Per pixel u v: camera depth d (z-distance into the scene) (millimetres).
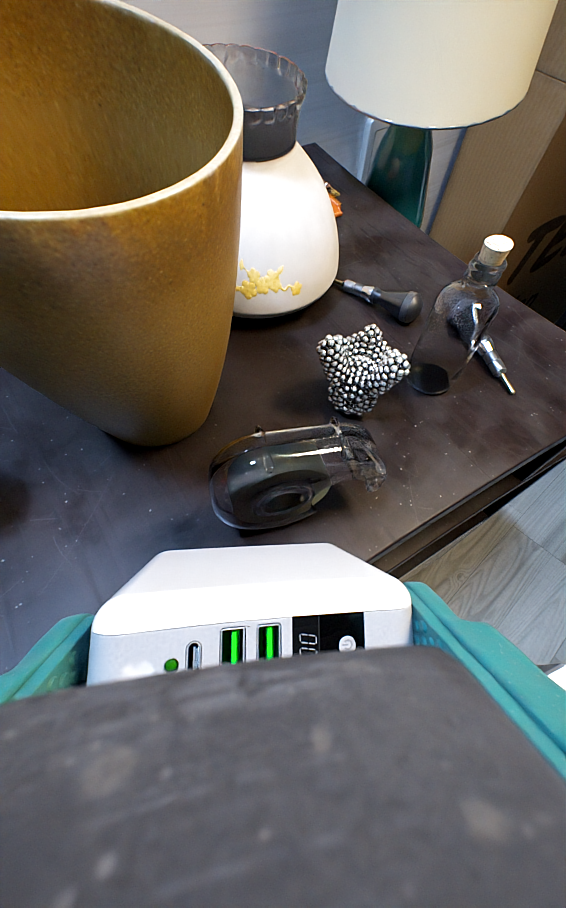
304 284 305
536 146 632
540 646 824
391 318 347
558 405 302
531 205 705
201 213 135
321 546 161
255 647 93
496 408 298
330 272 323
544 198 713
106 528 230
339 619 97
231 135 142
